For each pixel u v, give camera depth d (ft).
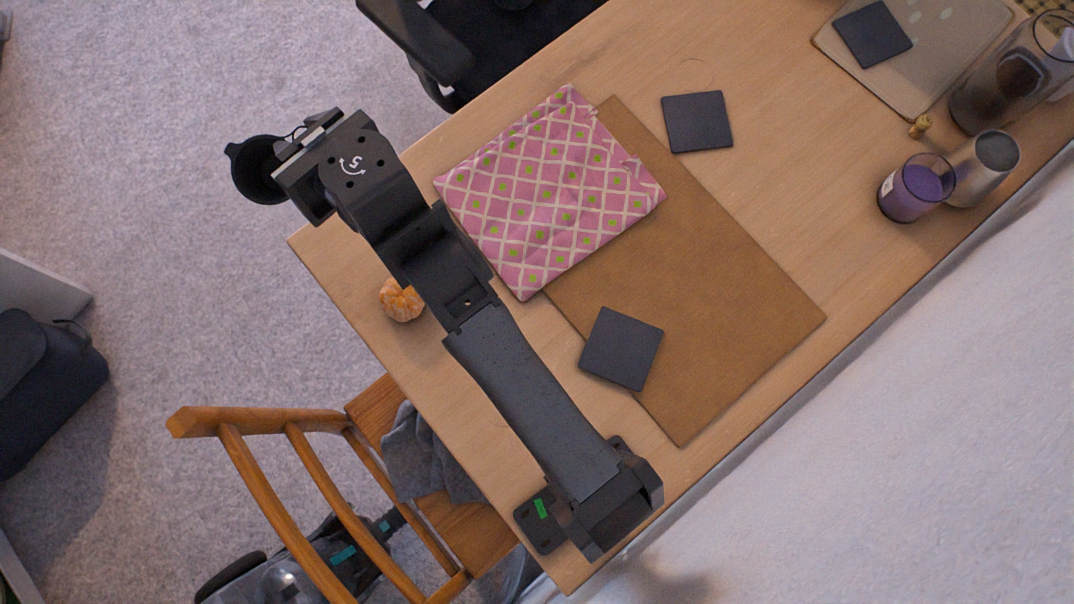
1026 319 1.916
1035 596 0.872
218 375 5.999
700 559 2.359
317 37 6.781
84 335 6.093
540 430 1.906
